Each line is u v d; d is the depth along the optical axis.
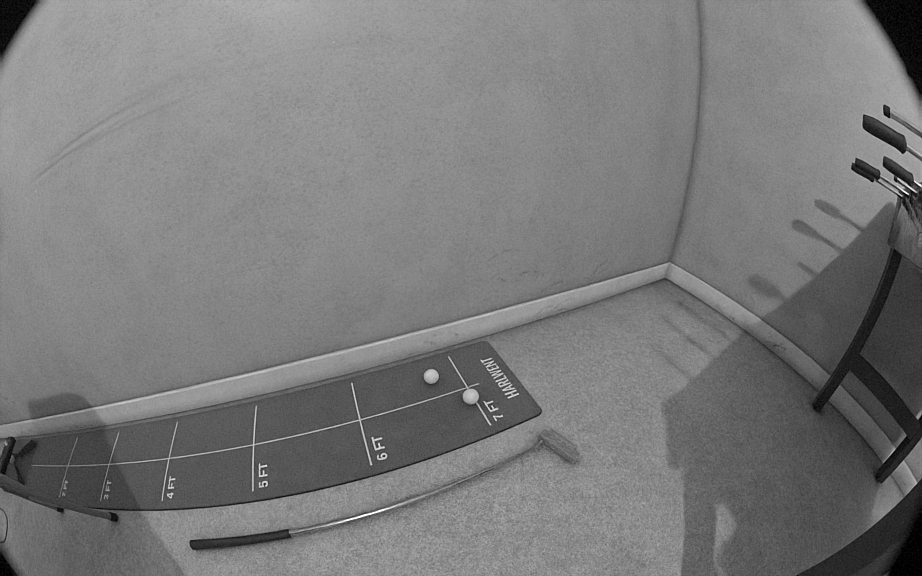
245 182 0.528
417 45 0.512
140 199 0.420
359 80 0.515
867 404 0.330
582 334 1.015
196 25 0.290
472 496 0.569
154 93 0.325
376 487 0.585
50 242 0.295
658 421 0.680
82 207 0.332
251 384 0.760
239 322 0.674
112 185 0.364
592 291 1.142
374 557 0.450
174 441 0.597
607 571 0.392
